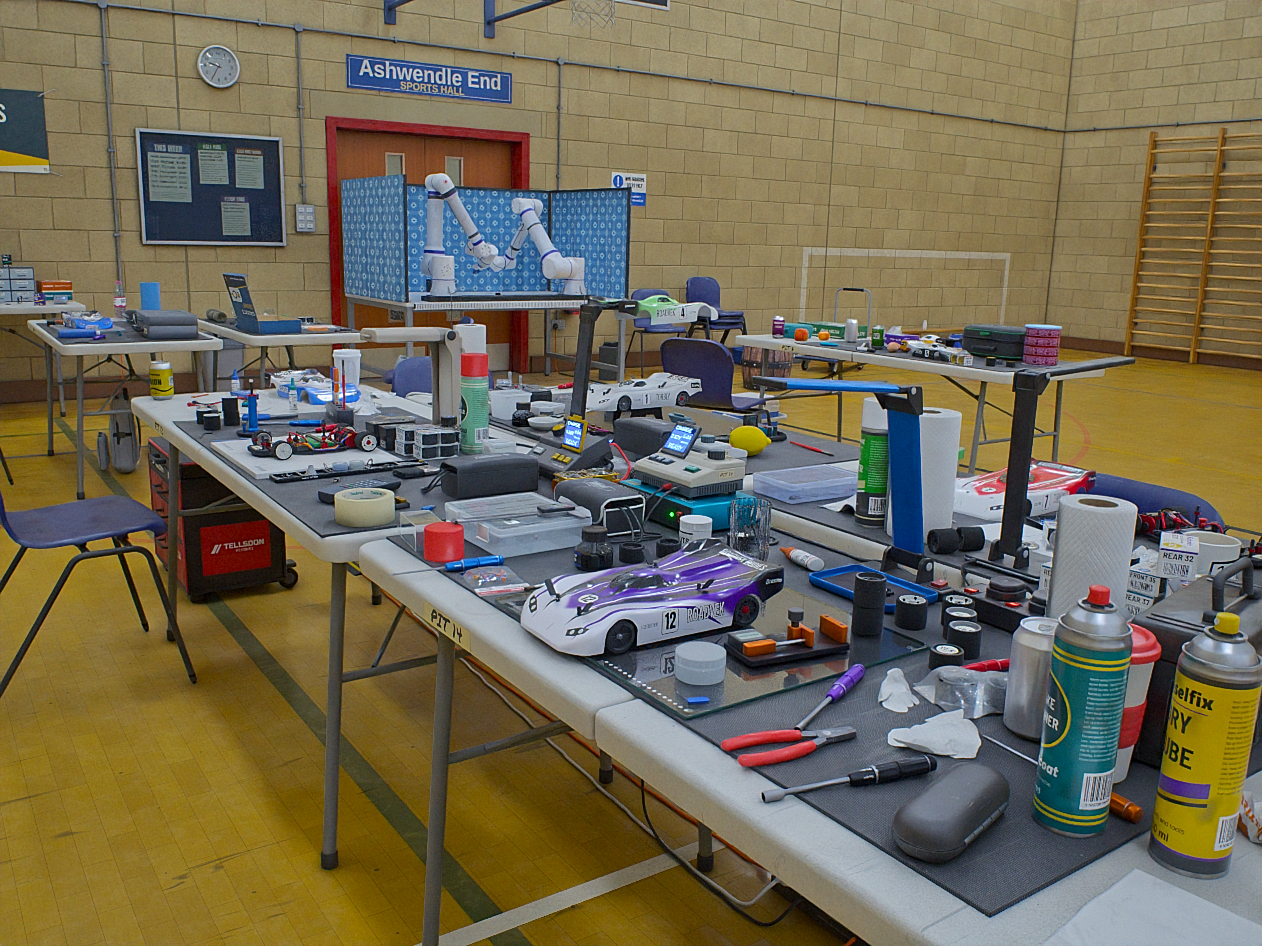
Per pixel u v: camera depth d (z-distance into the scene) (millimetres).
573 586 1429
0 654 3145
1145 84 12836
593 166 9922
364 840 2242
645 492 1976
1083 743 925
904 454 1574
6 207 7329
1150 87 12790
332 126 8480
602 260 8921
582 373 2773
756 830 971
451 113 9037
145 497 5031
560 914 2015
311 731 2725
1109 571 1206
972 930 819
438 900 1804
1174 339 12886
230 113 8042
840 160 11660
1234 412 8758
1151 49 12729
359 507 1875
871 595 1400
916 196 12449
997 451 6758
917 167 12365
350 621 3506
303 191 8444
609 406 2846
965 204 12964
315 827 2285
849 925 883
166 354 8122
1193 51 12316
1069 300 14002
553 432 2323
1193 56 12323
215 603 3632
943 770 1064
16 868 2096
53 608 3539
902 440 1570
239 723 2756
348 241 8405
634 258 10382
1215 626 877
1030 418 1658
